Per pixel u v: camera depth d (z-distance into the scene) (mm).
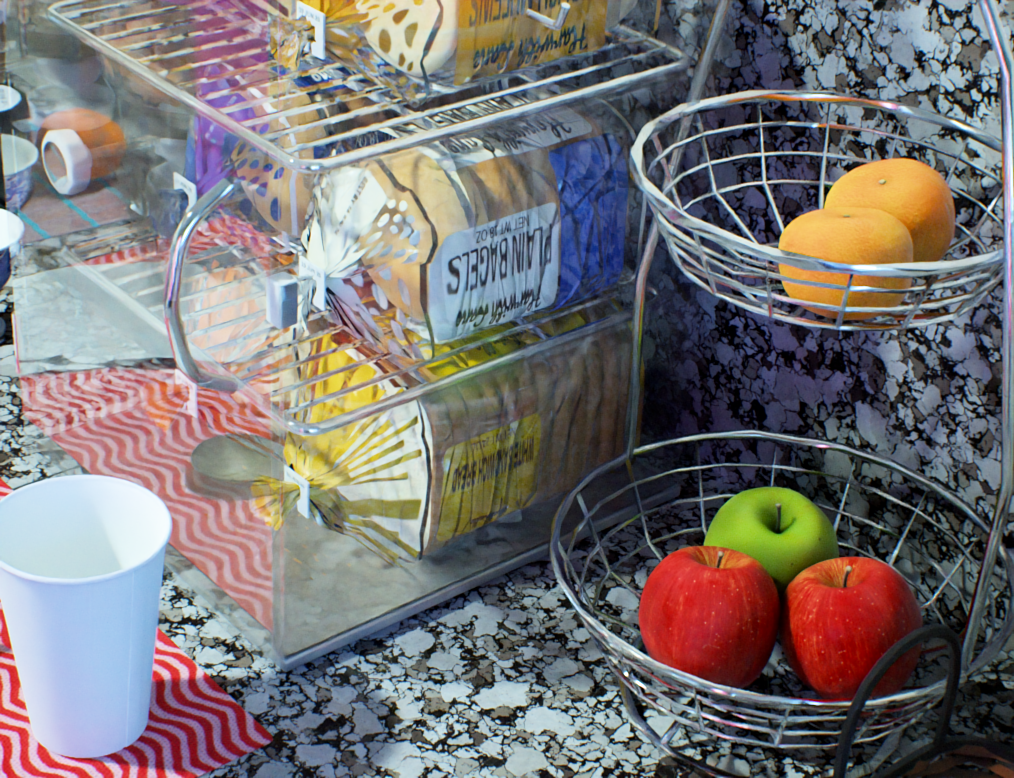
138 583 945
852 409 1145
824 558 1045
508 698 1056
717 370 1226
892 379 1114
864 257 869
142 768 992
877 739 1044
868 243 869
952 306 1065
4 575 938
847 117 1083
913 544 1139
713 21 944
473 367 1066
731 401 1224
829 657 993
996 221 944
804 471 1122
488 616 1116
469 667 1077
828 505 1185
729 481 1250
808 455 1185
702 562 1023
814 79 1093
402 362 1073
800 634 1000
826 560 1029
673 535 1115
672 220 865
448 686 1062
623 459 1095
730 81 1144
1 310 1385
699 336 1230
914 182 922
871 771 1020
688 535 1196
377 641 1091
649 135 938
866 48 1058
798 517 1055
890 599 993
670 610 996
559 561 1006
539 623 1113
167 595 1116
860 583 999
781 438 1122
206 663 1067
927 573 1138
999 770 914
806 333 1156
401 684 1061
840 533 1184
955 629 1130
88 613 938
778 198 1142
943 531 1079
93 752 994
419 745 1020
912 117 985
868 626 987
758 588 999
